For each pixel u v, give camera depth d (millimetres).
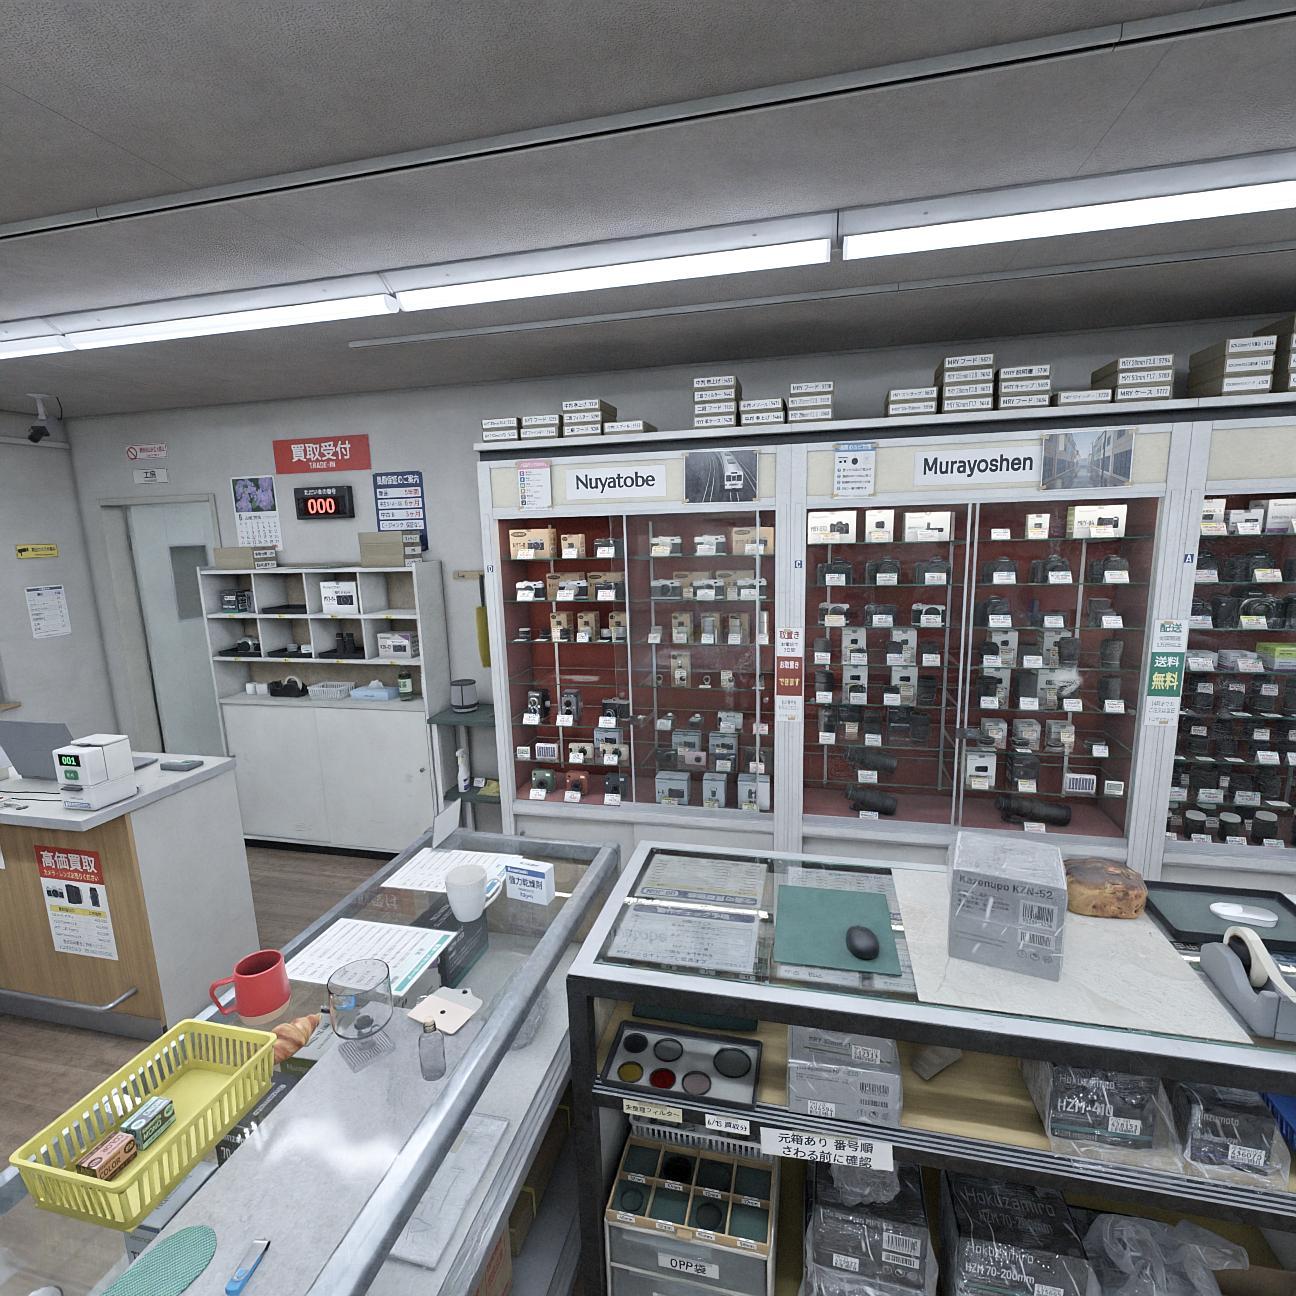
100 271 1874
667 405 3225
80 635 4183
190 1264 833
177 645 4596
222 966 2717
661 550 2968
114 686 4360
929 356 2928
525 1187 1719
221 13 965
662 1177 1569
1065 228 1589
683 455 2793
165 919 2474
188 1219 892
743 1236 1434
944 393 2527
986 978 1300
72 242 1688
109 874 2391
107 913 2428
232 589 3863
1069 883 1494
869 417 3027
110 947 2456
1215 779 2647
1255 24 1021
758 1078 1388
